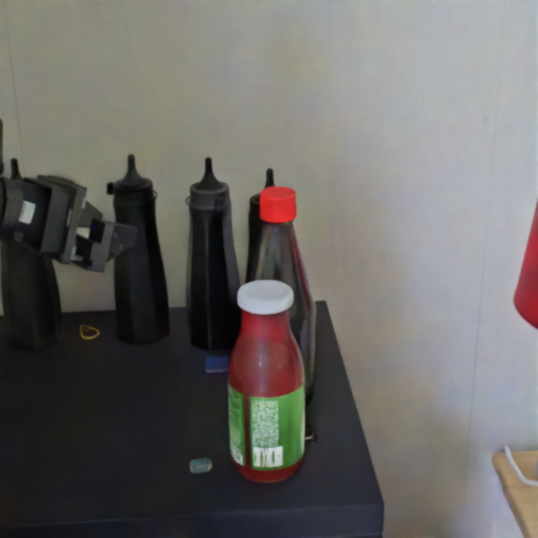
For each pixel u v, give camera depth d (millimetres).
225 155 1202
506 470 1215
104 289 1263
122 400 1015
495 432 1398
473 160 1228
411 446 1397
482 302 1311
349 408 996
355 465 910
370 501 863
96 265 906
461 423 1387
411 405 1369
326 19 1144
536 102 1204
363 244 1264
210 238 1055
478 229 1267
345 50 1161
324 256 1267
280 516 858
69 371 1068
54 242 911
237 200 1227
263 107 1181
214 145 1196
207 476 898
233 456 892
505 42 1171
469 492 1438
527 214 1264
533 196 1254
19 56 1136
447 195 1245
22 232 912
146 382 1046
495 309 1317
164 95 1167
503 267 1292
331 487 882
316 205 1238
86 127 1175
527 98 1201
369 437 1386
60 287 1258
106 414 992
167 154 1196
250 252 1035
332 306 1297
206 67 1157
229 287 1078
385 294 1296
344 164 1218
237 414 866
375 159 1219
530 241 1069
